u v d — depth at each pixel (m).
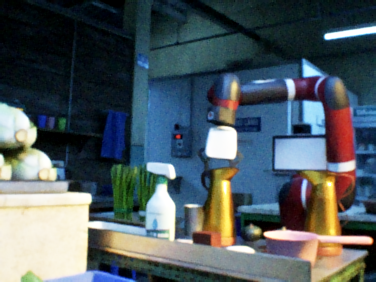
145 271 1.167
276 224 2.807
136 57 4.088
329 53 6.803
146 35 4.209
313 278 0.921
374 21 6.383
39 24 3.270
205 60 8.342
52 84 3.360
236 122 5.003
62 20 3.447
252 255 0.958
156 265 1.167
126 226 1.480
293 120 4.651
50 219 1.136
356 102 6.353
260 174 4.750
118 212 1.682
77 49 3.568
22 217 1.068
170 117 5.741
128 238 1.200
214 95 1.458
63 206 1.172
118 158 3.779
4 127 1.134
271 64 4.873
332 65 6.756
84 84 3.620
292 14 7.269
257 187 4.758
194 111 5.501
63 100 3.443
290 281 0.897
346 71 6.605
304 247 0.977
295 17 7.230
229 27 6.865
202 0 8.522
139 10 4.137
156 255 1.132
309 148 1.731
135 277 3.534
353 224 2.073
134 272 3.527
